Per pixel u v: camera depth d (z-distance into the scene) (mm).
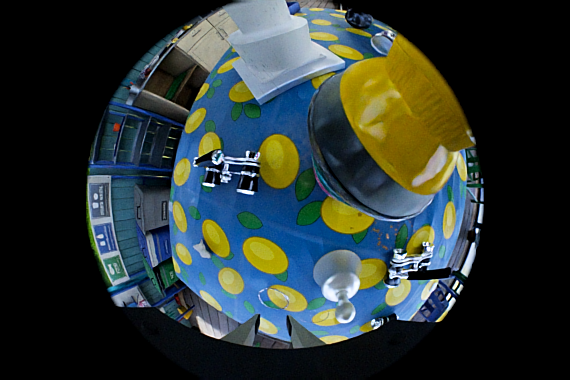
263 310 202
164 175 1237
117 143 340
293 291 184
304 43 98
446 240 103
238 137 193
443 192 108
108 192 414
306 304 180
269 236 188
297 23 65
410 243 133
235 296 217
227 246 209
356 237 158
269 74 151
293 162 174
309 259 176
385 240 146
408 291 128
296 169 174
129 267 659
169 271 979
